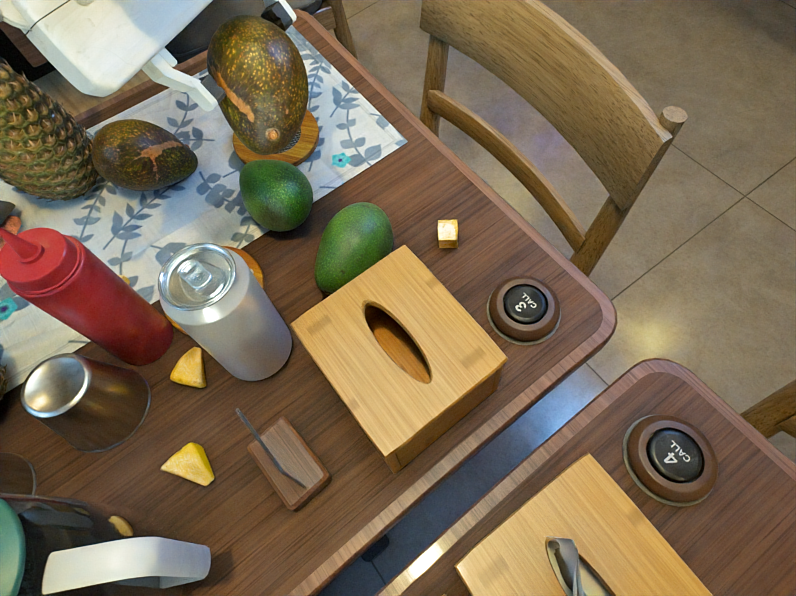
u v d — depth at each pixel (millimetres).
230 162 673
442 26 796
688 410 511
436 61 855
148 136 606
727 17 1748
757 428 685
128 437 529
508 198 1503
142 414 535
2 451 534
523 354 543
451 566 466
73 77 365
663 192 1481
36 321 591
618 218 695
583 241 755
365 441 514
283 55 420
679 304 1336
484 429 513
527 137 1594
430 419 437
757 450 494
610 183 667
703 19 1752
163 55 386
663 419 494
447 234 587
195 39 1183
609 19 1782
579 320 556
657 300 1344
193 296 421
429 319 476
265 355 504
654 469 480
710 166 1508
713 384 1248
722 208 1448
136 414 528
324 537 481
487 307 566
